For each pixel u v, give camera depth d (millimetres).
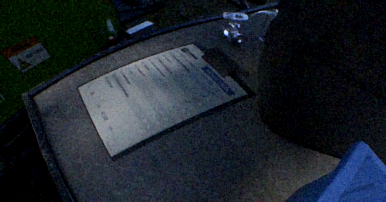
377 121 202
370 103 182
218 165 338
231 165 340
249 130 361
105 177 320
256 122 367
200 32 442
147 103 357
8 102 590
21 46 500
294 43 193
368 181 196
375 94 170
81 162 324
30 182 1195
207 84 378
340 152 321
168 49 407
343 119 226
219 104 366
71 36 589
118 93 360
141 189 319
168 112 354
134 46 412
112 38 699
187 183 326
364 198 215
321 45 158
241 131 359
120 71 378
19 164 976
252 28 470
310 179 344
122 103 354
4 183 1048
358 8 128
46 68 613
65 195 295
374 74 150
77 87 364
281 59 230
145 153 336
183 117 353
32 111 334
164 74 380
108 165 326
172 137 347
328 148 321
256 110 375
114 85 366
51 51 576
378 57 138
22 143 777
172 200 317
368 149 177
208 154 342
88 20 597
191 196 321
